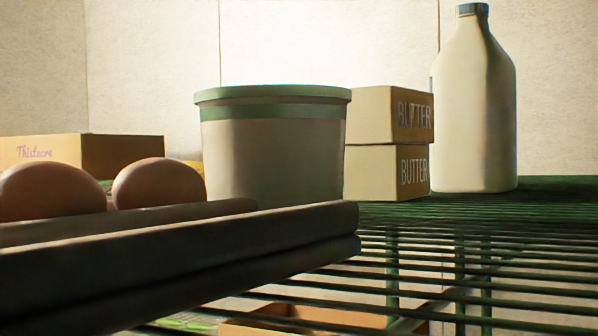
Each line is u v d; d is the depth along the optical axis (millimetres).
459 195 800
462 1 1496
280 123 456
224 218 242
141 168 331
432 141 776
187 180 341
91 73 2136
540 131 1421
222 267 238
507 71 809
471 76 802
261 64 1790
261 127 456
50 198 272
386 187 690
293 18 1731
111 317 188
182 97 1940
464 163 811
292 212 276
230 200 346
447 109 821
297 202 464
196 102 489
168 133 1975
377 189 695
